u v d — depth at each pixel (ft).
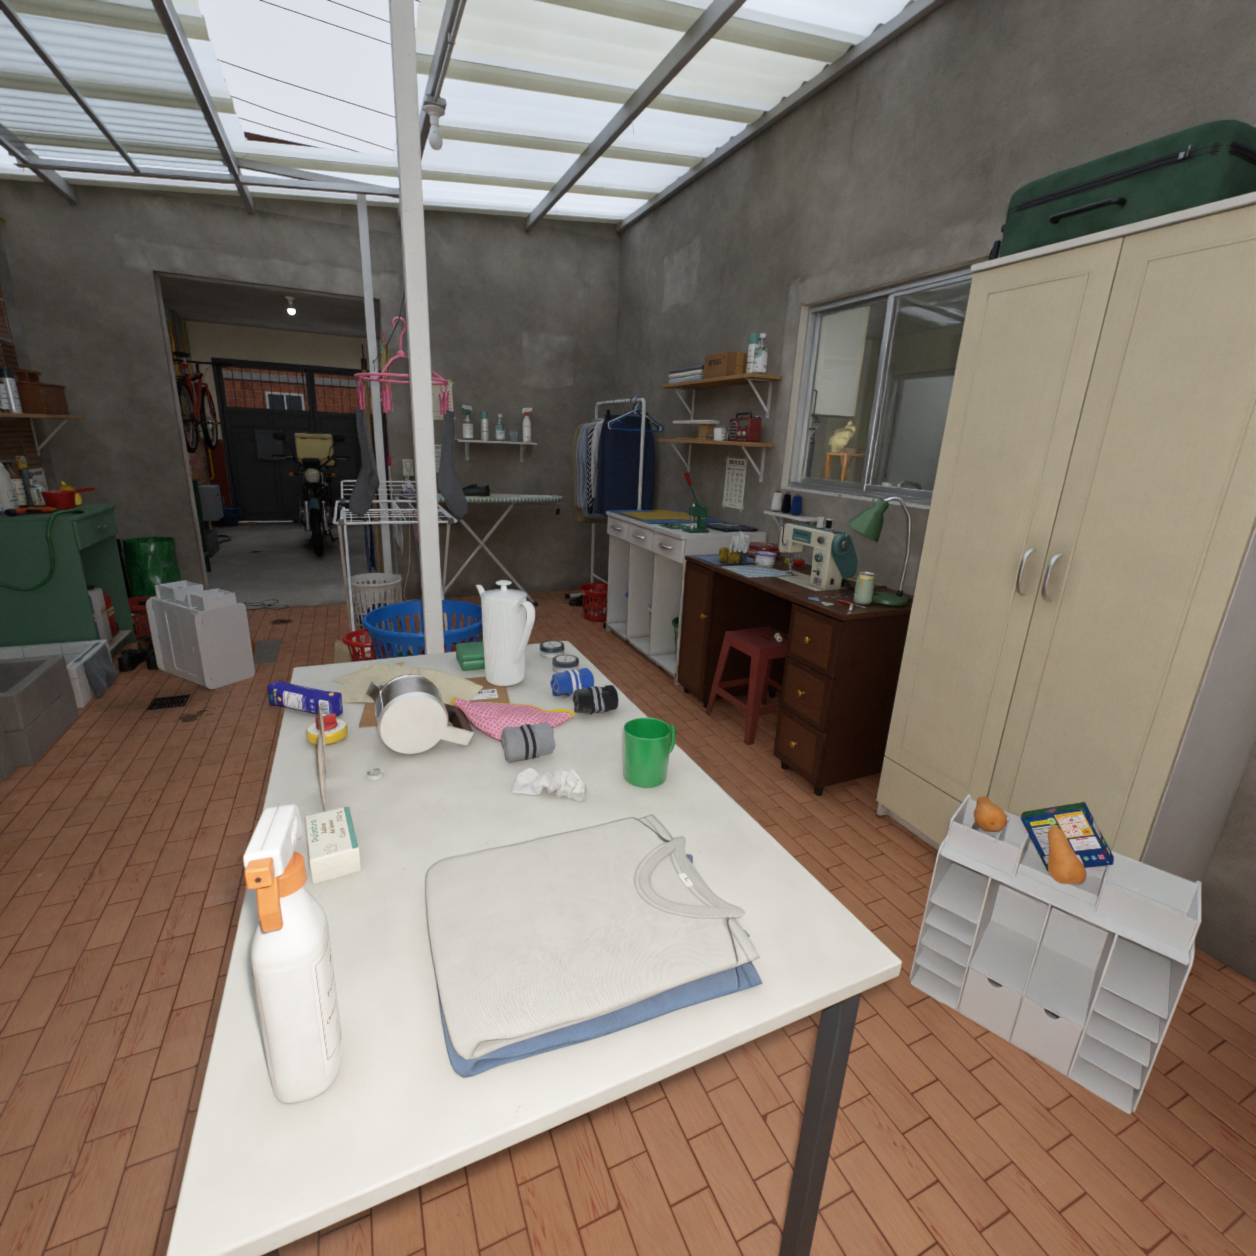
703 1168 3.748
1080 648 5.117
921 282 7.894
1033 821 4.544
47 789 7.236
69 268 11.654
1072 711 5.215
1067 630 5.200
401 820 2.961
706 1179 3.696
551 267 15.192
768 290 10.477
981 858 4.643
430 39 7.776
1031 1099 4.237
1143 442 4.597
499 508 16.328
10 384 10.180
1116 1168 3.846
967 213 7.118
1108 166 4.746
